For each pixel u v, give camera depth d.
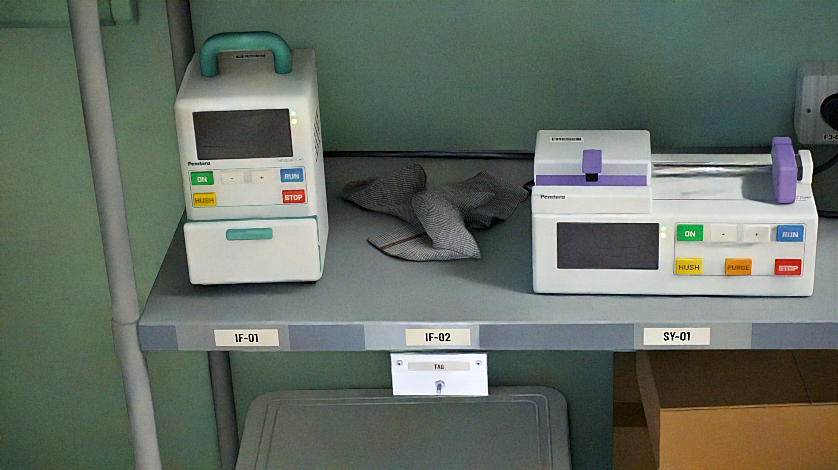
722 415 1.707
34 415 2.160
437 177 1.855
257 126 1.571
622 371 1.924
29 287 2.073
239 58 1.649
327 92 1.926
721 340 1.571
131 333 1.609
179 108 1.566
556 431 1.907
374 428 1.929
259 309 1.618
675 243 1.575
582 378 2.078
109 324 2.089
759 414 1.706
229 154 1.585
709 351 1.794
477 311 1.596
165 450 2.171
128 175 1.993
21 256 2.053
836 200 1.763
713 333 1.568
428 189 1.830
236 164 1.590
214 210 1.613
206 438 2.158
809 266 1.571
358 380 2.102
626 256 1.586
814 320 1.555
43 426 2.167
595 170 1.581
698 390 1.729
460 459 1.868
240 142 1.579
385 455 1.881
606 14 1.861
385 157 1.907
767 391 1.722
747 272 1.577
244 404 2.130
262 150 1.582
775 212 1.555
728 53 1.872
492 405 1.959
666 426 1.713
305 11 1.883
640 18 1.860
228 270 1.620
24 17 1.887
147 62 1.925
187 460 2.176
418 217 1.735
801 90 1.845
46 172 1.998
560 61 1.890
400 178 1.801
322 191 1.676
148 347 1.616
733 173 1.631
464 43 1.888
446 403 1.967
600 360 2.065
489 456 1.870
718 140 1.921
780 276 1.579
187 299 1.641
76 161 1.989
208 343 1.610
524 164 1.874
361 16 1.881
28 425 2.168
